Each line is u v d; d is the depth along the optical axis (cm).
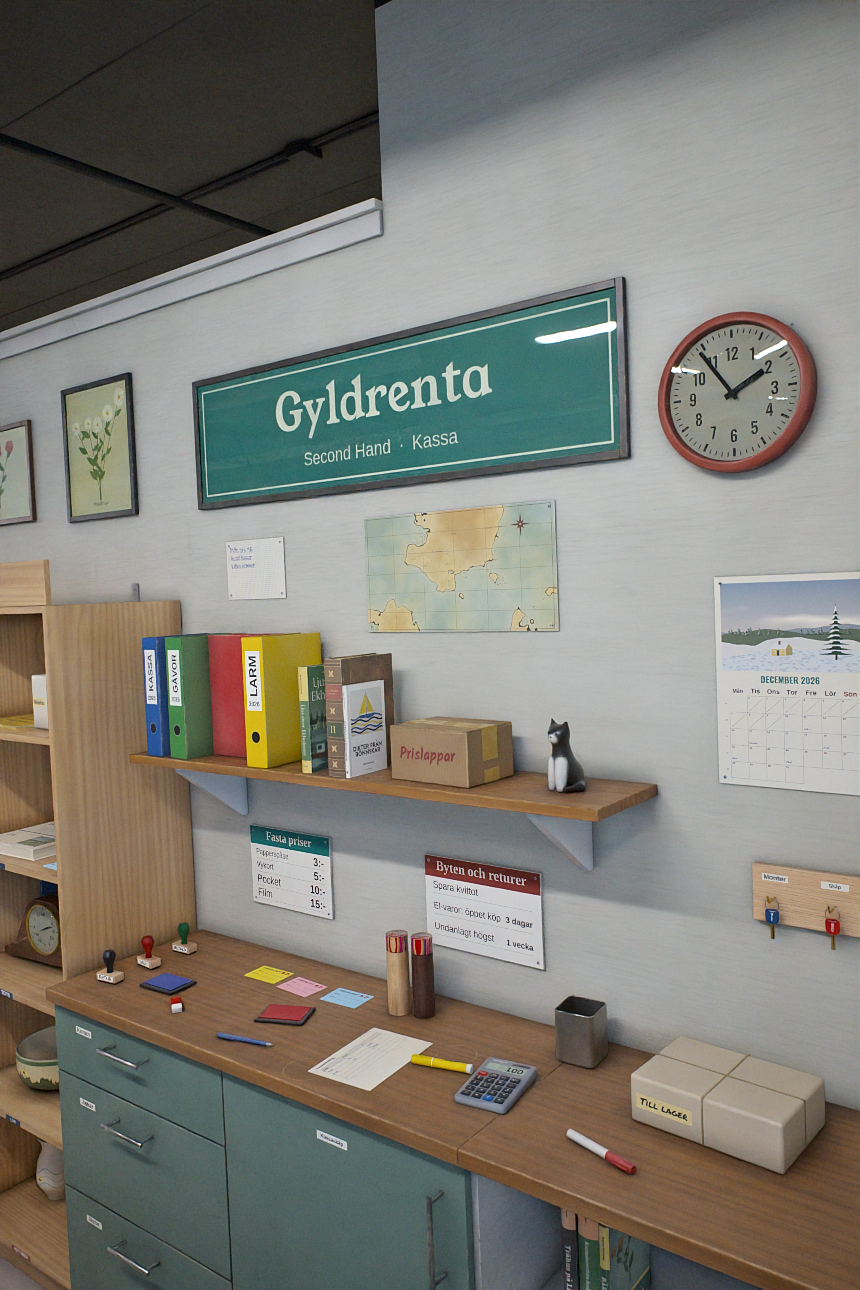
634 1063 183.8
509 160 195.5
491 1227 164.3
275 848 247.5
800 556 165.7
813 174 160.9
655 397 179.8
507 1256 168.1
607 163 182.8
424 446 211.5
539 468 194.7
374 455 220.1
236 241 469.4
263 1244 191.7
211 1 280.0
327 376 227.3
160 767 259.8
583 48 184.3
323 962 240.7
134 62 309.6
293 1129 184.4
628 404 182.5
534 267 193.5
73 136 357.2
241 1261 196.0
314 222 224.3
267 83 325.5
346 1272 178.1
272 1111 187.7
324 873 237.5
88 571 290.8
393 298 215.3
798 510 165.5
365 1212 174.3
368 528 223.0
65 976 238.1
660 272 177.8
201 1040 200.5
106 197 412.3
